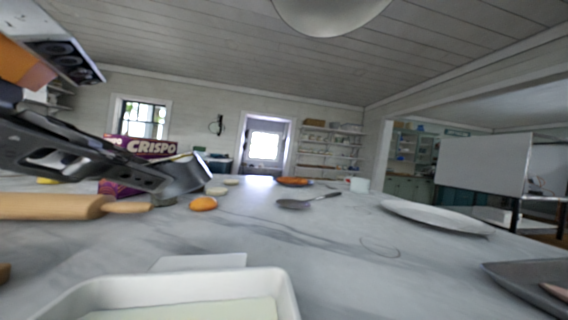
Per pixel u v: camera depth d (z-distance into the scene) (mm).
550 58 1174
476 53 1501
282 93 2863
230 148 2749
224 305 125
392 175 2843
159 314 114
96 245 199
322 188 718
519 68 1313
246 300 131
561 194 2083
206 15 1342
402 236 301
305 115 2988
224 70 2240
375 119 2880
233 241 234
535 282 200
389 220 381
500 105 2581
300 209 404
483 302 164
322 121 2782
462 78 1686
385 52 1595
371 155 2846
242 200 436
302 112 2974
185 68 2284
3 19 73
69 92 2222
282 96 2866
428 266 216
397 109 2442
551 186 2160
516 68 1329
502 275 200
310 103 2995
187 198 411
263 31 1462
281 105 2890
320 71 2047
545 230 2351
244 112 2748
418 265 216
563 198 2000
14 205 227
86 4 1338
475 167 2203
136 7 1324
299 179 797
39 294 132
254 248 222
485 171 2103
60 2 1341
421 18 1198
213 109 2666
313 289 161
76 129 124
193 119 2613
